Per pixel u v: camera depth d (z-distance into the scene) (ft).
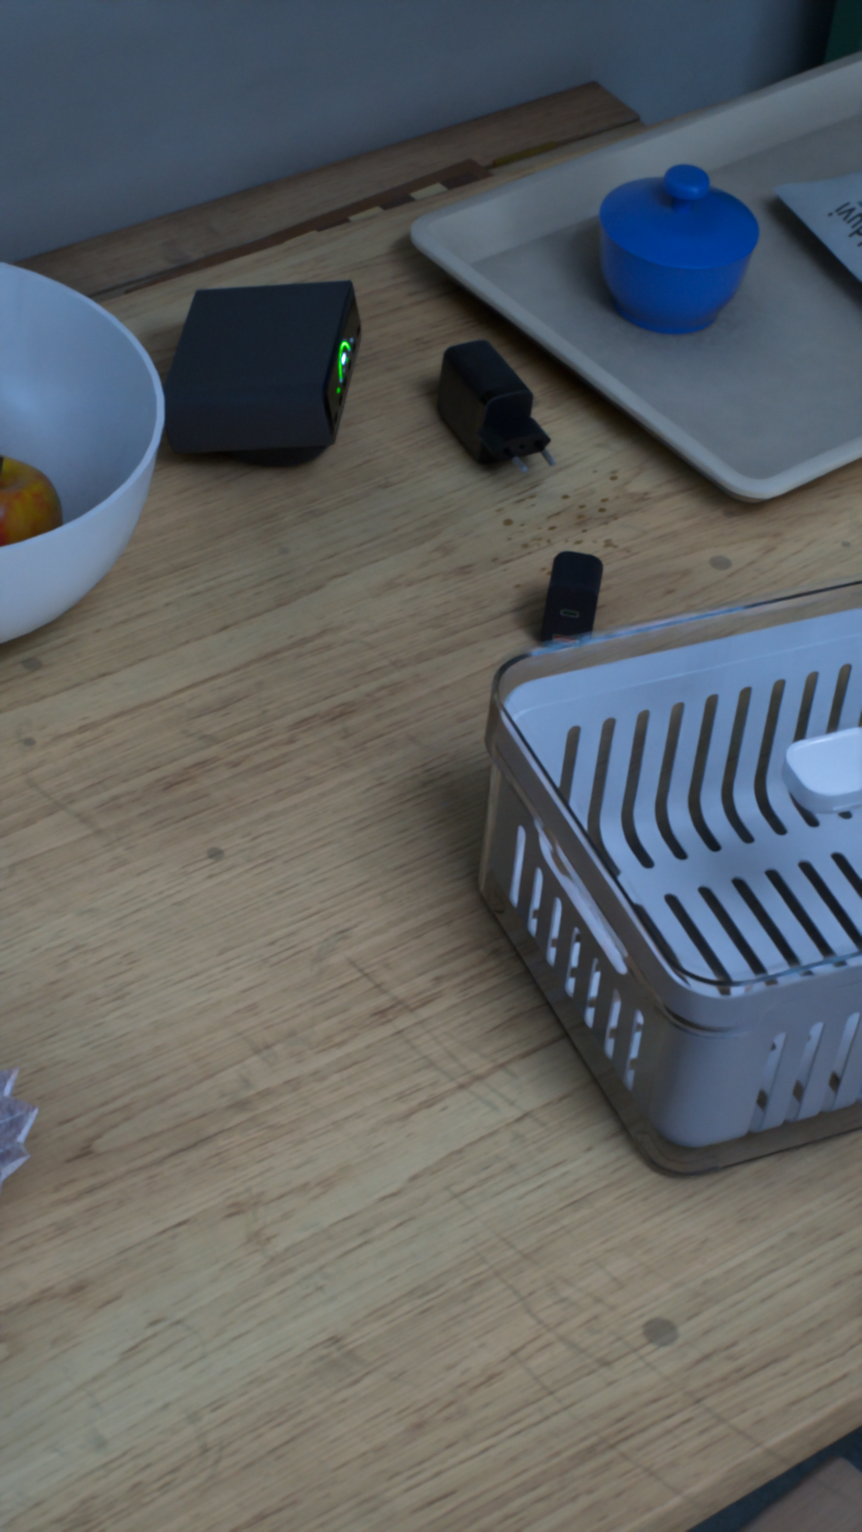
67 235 7.993
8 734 5.263
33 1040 4.794
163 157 8.032
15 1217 4.553
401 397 6.030
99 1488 4.245
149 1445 4.301
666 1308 4.556
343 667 5.466
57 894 5.014
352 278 6.291
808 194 6.515
